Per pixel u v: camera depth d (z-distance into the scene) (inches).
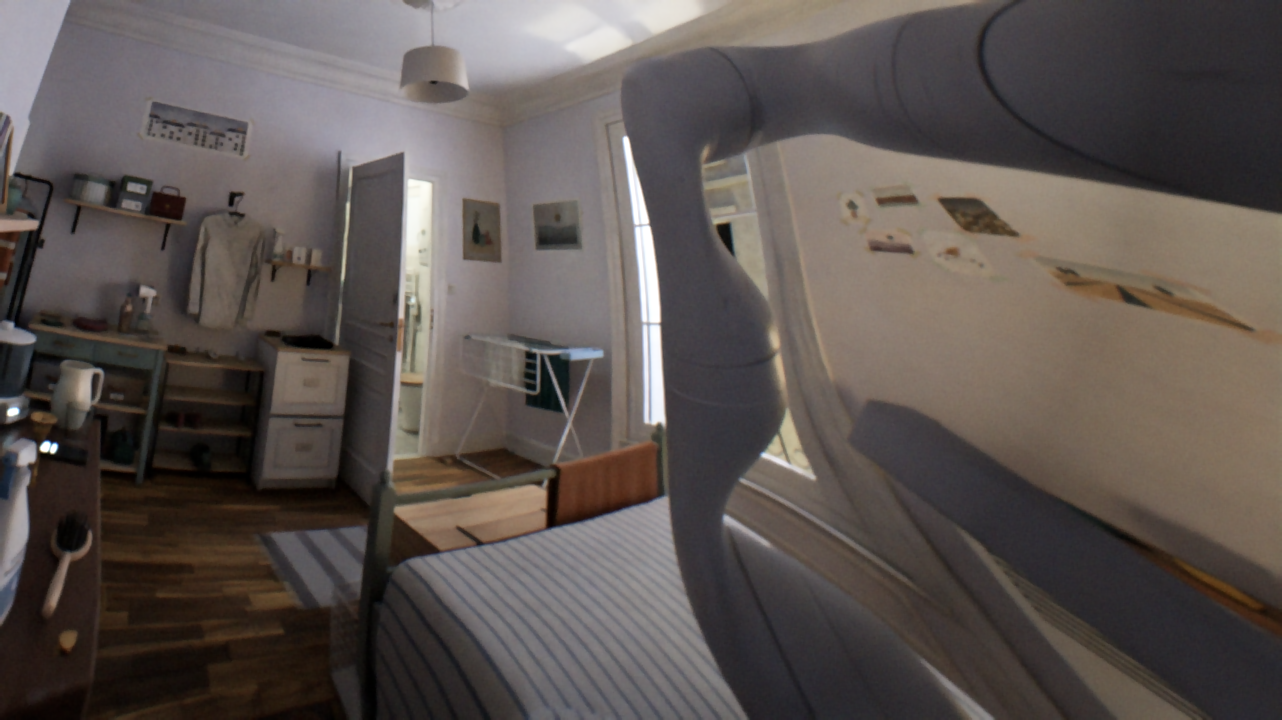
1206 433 46.18
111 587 49.74
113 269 115.32
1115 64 4.26
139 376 97.10
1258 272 45.76
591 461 52.74
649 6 103.75
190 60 147.20
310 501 86.22
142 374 99.06
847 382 60.40
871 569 56.38
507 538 48.65
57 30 67.05
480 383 130.34
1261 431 45.25
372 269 118.95
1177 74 4.09
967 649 52.42
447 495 46.73
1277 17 4.01
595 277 119.09
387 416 92.18
